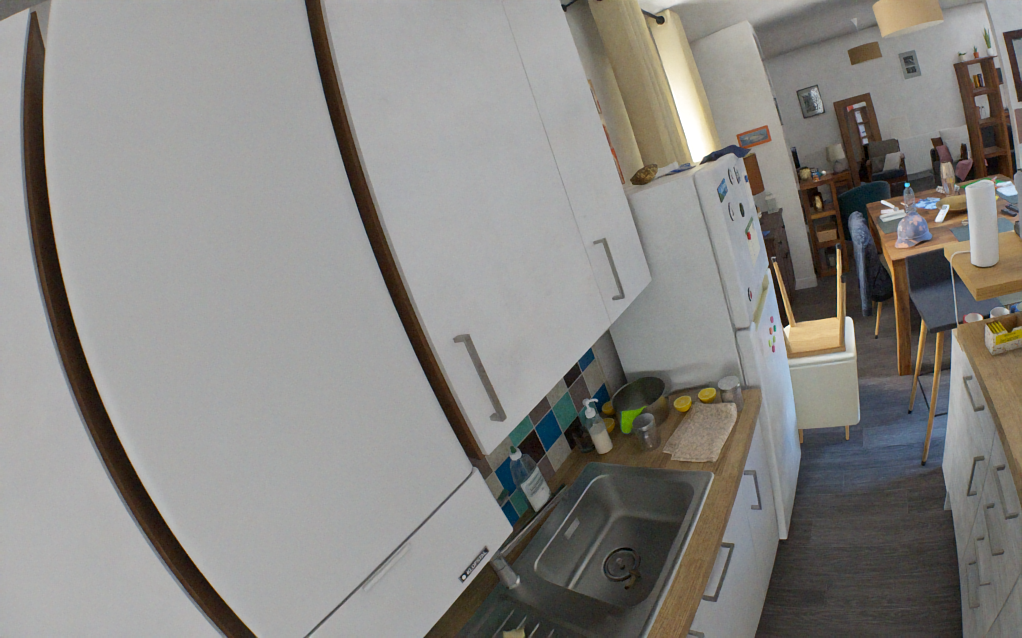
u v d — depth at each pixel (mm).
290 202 423
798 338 2068
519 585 839
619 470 1158
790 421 1690
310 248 443
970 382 944
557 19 1075
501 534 614
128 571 151
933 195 2519
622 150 2013
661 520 1090
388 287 621
